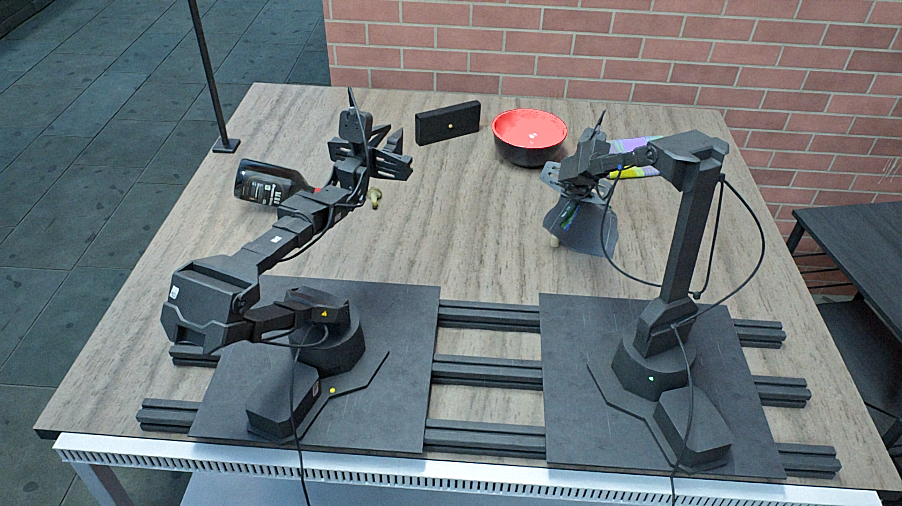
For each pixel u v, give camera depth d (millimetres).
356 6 1934
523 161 1647
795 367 1225
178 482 1937
